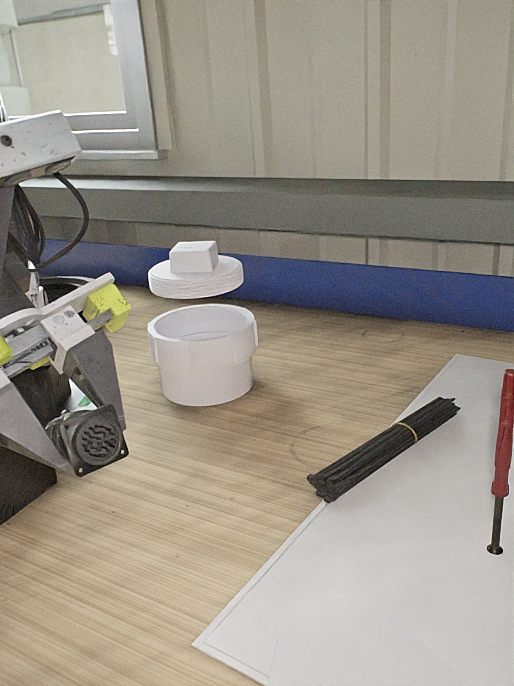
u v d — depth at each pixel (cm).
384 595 46.5
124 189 119.0
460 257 109.2
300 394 77.0
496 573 47.7
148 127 128.2
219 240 132.6
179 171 131.7
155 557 52.1
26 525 57.1
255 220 107.3
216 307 82.9
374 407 72.8
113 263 123.9
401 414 70.5
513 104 95.3
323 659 41.6
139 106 127.4
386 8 100.1
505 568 48.1
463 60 98.0
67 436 37.3
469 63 97.7
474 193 91.9
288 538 52.9
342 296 101.5
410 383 77.7
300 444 66.6
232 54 116.5
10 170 31.9
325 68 109.0
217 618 45.5
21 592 49.5
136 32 121.6
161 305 111.5
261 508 57.1
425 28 99.0
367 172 110.6
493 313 90.4
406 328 94.2
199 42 118.8
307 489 59.3
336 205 99.0
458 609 44.8
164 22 121.0
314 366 84.1
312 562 50.1
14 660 43.6
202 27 117.2
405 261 114.4
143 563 51.6
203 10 116.1
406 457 62.7
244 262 108.5
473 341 88.1
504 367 79.6
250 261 107.8
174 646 43.8
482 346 86.4
